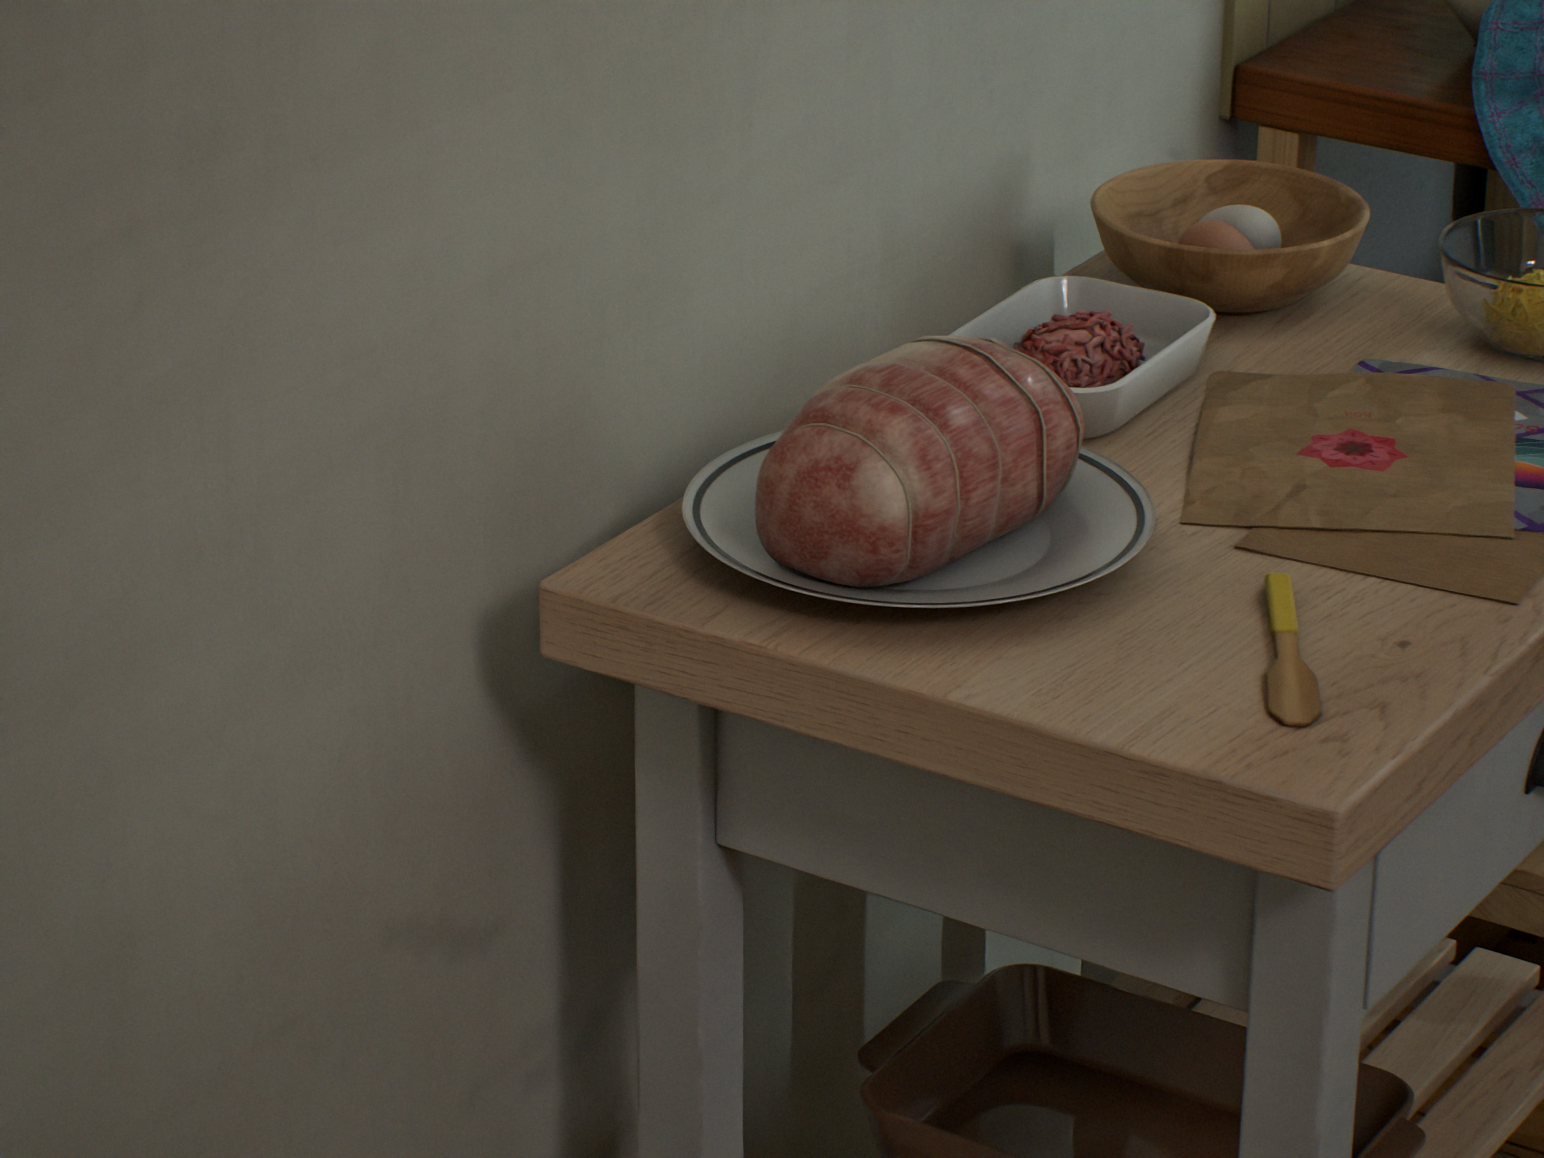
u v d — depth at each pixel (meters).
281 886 2.077
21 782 1.883
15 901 1.899
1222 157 2.822
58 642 1.881
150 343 1.887
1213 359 2.389
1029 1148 2.372
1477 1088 2.446
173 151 1.868
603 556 2.128
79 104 1.806
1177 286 2.422
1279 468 2.224
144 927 1.988
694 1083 2.240
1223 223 2.452
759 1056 2.557
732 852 2.205
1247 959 2.017
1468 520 2.160
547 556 2.215
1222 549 2.141
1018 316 2.386
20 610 1.853
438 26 2.018
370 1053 2.183
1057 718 1.959
